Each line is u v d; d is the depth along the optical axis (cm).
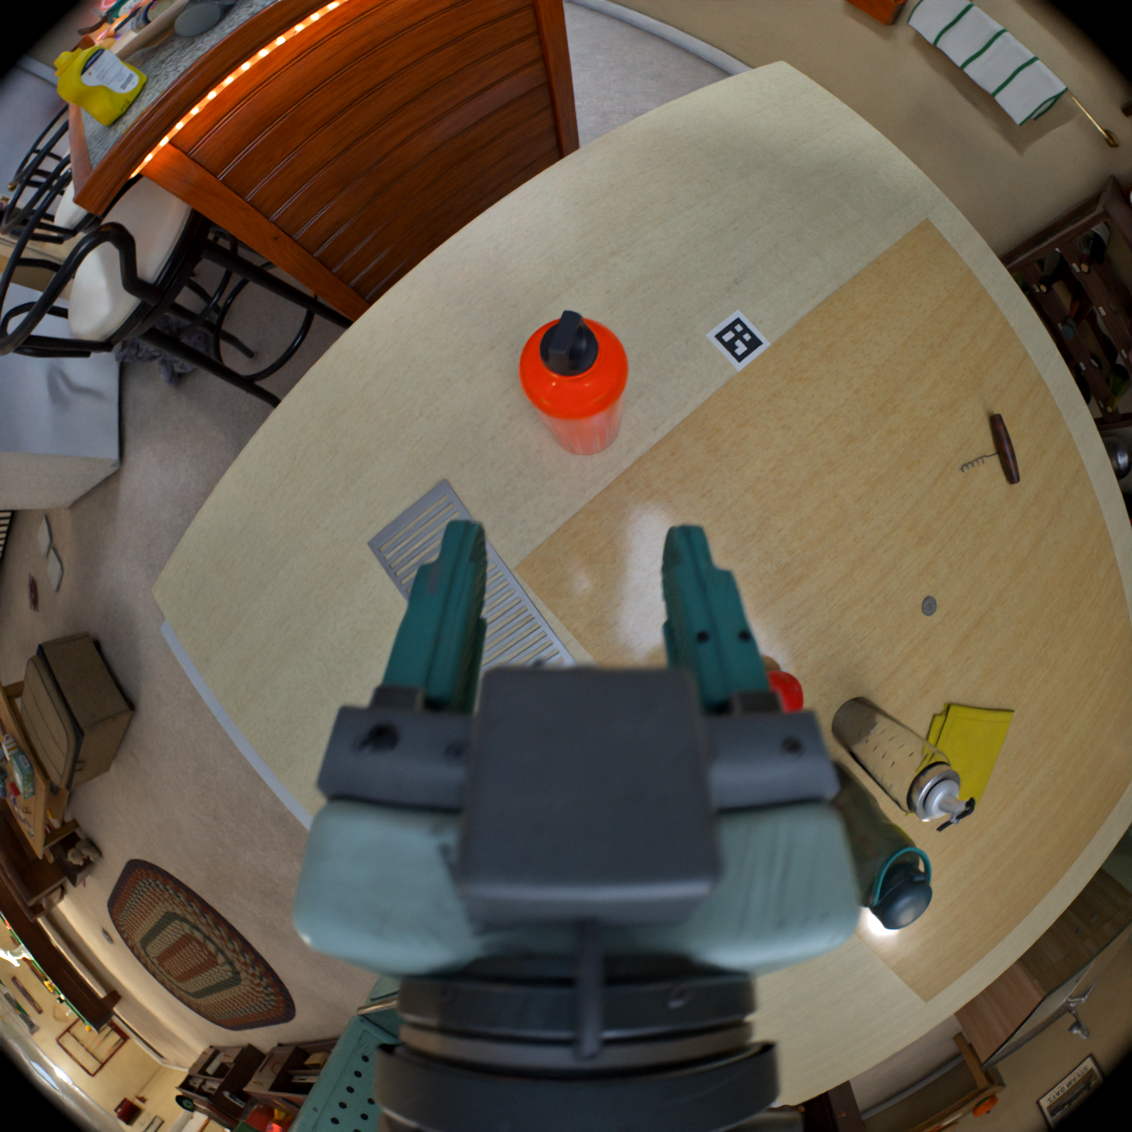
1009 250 79.3
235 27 18.1
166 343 69.1
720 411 50.8
